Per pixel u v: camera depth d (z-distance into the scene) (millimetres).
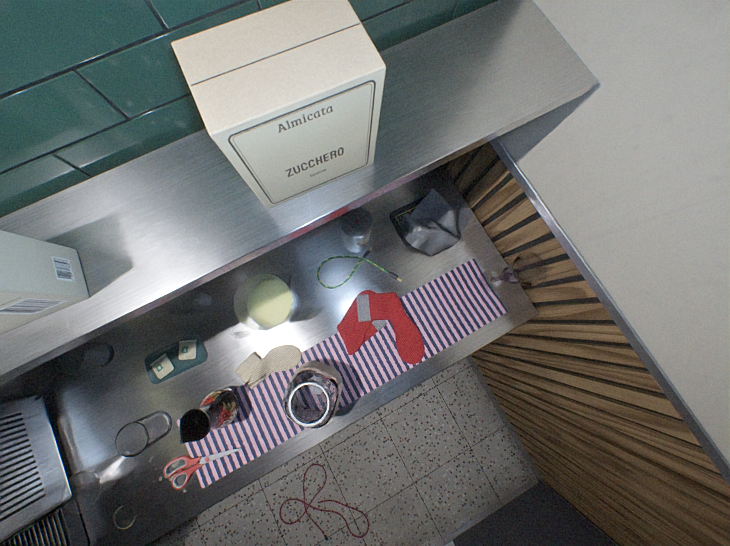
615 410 699
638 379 591
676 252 423
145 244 329
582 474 1013
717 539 603
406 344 749
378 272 794
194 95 208
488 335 764
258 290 675
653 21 332
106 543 659
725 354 429
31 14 210
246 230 334
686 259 416
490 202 754
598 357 665
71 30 228
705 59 310
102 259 325
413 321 768
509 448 1530
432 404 1569
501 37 394
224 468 692
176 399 722
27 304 272
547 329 793
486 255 808
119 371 734
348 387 732
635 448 699
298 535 1438
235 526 1442
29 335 307
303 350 750
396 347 754
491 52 388
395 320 756
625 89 386
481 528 1315
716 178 347
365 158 329
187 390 727
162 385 728
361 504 1469
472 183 802
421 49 388
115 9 230
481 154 697
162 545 1422
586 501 1088
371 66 215
